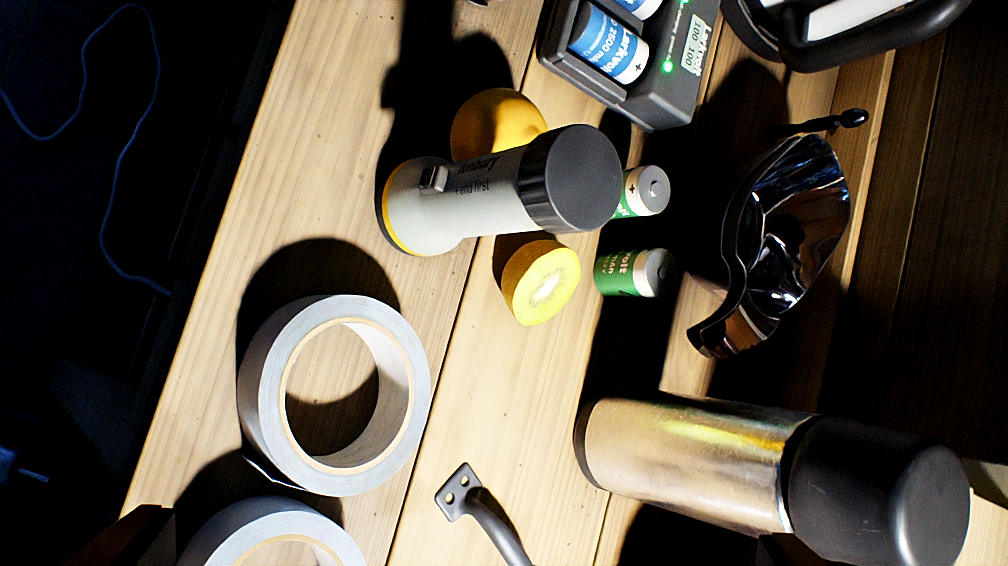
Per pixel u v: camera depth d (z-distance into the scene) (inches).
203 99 53.83
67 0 49.84
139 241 51.69
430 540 22.88
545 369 24.94
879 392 27.33
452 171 19.63
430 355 22.96
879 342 27.85
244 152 20.47
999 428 23.93
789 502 18.68
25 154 48.57
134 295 51.50
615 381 26.32
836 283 29.20
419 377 20.84
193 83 53.52
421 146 22.91
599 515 25.91
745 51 29.58
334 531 19.60
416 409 20.77
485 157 18.68
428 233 20.97
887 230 28.97
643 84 24.88
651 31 25.43
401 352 20.56
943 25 22.77
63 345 49.48
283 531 18.97
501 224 18.21
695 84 25.45
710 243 25.88
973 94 27.98
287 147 20.97
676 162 27.79
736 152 29.27
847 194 27.17
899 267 28.13
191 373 19.70
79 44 50.11
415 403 20.76
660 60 24.76
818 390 28.42
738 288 25.05
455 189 19.15
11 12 48.34
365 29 22.11
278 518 18.92
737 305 24.05
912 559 16.82
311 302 19.71
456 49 23.52
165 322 24.42
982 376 24.79
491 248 24.03
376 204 22.04
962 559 20.35
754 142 29.75
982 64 28.06
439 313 23.12
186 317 19.77
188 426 19.65
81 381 38.82
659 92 24.69
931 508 17.10
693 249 26.84
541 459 24.82
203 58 53.88
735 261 24.81
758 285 27.59
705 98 28.65
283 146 20.92
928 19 22.78
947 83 28.92
